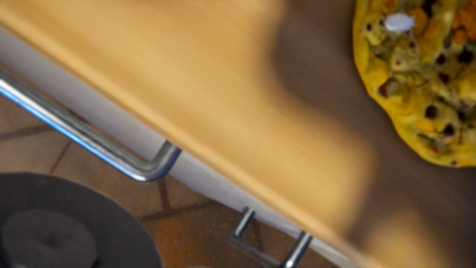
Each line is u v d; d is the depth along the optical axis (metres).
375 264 0.321
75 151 1.156
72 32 0.284
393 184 0.321
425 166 0.324
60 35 0.282
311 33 0.309
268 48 0.304
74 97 0.796
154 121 0.295
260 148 0.305
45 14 0.281
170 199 1.197
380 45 0.304
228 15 0.299
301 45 0.308
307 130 0.309
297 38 0.307
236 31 0.300
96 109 0.765
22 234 0.054
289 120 0.307
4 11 0.277
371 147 0.317
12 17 0.278
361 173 0.316
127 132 0.807
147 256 0.058
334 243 0.318
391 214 0.321
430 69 0.308
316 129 0.310
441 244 0.328
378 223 0.319
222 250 1.222
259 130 0.304
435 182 0.326
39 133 1.141
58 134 1.148
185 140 0.298
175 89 0.295
